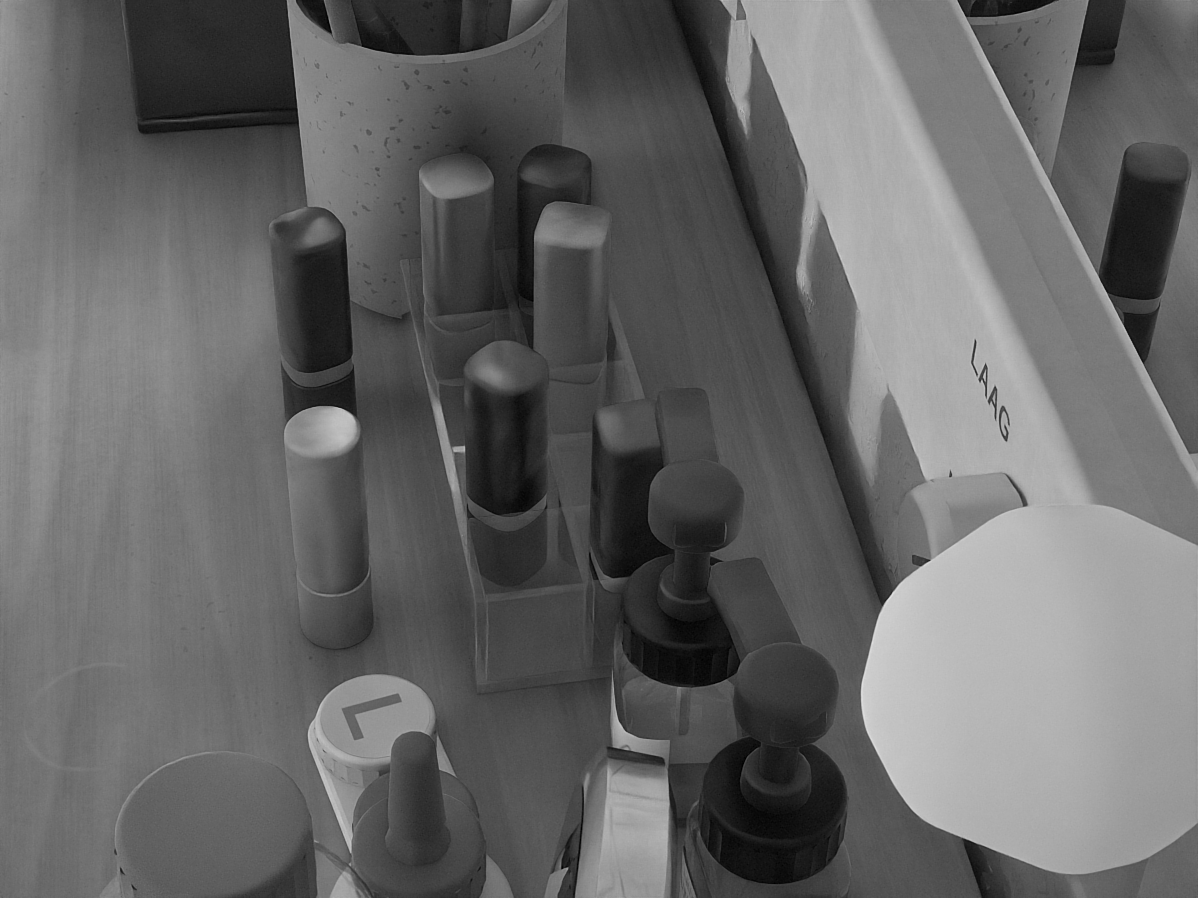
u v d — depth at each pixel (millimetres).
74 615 646
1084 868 279
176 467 691
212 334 736
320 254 654
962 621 272
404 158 695
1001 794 271
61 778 604
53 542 666
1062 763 266
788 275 778
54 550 664
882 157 478
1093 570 270
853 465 714
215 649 638
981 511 404
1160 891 359
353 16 672
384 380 722
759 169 807
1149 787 267
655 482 539
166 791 392
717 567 525
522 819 598
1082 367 406
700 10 884
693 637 553
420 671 634
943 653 271
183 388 717
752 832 511
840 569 666
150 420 705
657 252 772
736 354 735
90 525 672
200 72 800
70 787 602
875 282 493
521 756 613
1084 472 386
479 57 674
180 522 674
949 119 460
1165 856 355
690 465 542
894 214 473
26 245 767
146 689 627
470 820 504
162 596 652
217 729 617
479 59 675
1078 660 265
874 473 689
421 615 649
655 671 559
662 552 614
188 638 641
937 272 447
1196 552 281
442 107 682
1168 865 355
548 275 657
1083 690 265
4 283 752
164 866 380
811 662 498
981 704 268
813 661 498
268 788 393
